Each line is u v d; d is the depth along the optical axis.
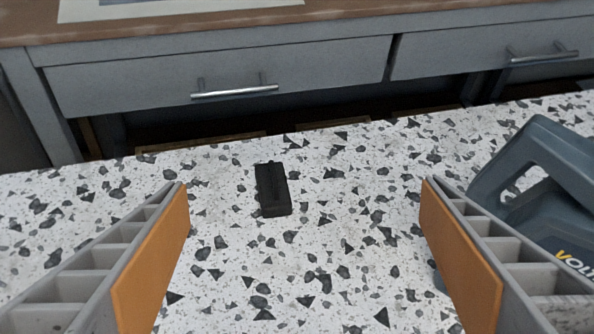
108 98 0.755
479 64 0.893
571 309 0.080
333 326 0.541
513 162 0.415
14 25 0.651
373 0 0.745
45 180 0.650
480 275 0.095
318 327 0.539
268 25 0.716
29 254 0.577
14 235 0.593
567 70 1.793
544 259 0.094
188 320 0.536
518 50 0.889
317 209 0.644
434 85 1.685
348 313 0.552
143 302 0.103
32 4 0.685
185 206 0.141
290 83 0.820
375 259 0.600
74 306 0.081
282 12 0.709
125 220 0.115
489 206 0.471
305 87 0.835
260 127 1.517
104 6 0.690
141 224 0.113
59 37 0.647
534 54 0.908
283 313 0.547
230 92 0.748
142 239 0.106
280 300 0.557
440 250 0.123
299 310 0.551
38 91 0.710
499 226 0.108
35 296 0.086
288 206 0.616
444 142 0.740
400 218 0.643
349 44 0.785
